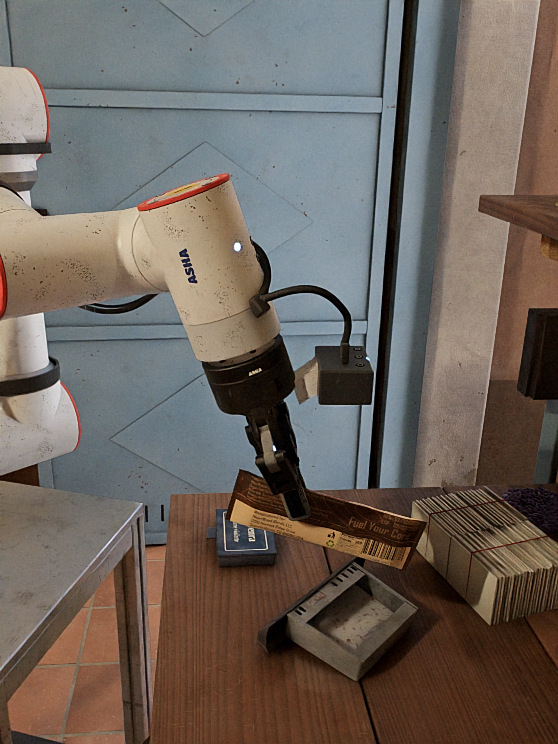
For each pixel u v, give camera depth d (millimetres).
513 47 1915
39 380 973
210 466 2218
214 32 1797
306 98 1874
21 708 1662
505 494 1004
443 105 1903
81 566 974
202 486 2239
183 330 2045
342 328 2114
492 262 2120
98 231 600
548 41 2005
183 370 2099
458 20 1833
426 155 1944
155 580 2124
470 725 642
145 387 2100
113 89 1809
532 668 710
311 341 2125
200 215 545
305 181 1959
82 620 1951
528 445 2457
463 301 2155
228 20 1792
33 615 878
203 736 624
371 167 1972
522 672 705
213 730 631
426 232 2019
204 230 549
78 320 2002
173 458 2190
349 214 2009
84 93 1793
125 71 1799
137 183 1897
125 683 1223
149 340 2052
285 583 830
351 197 1993
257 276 585
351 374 601
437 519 854
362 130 1934
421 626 765
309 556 882
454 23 1835
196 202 542
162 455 2182
